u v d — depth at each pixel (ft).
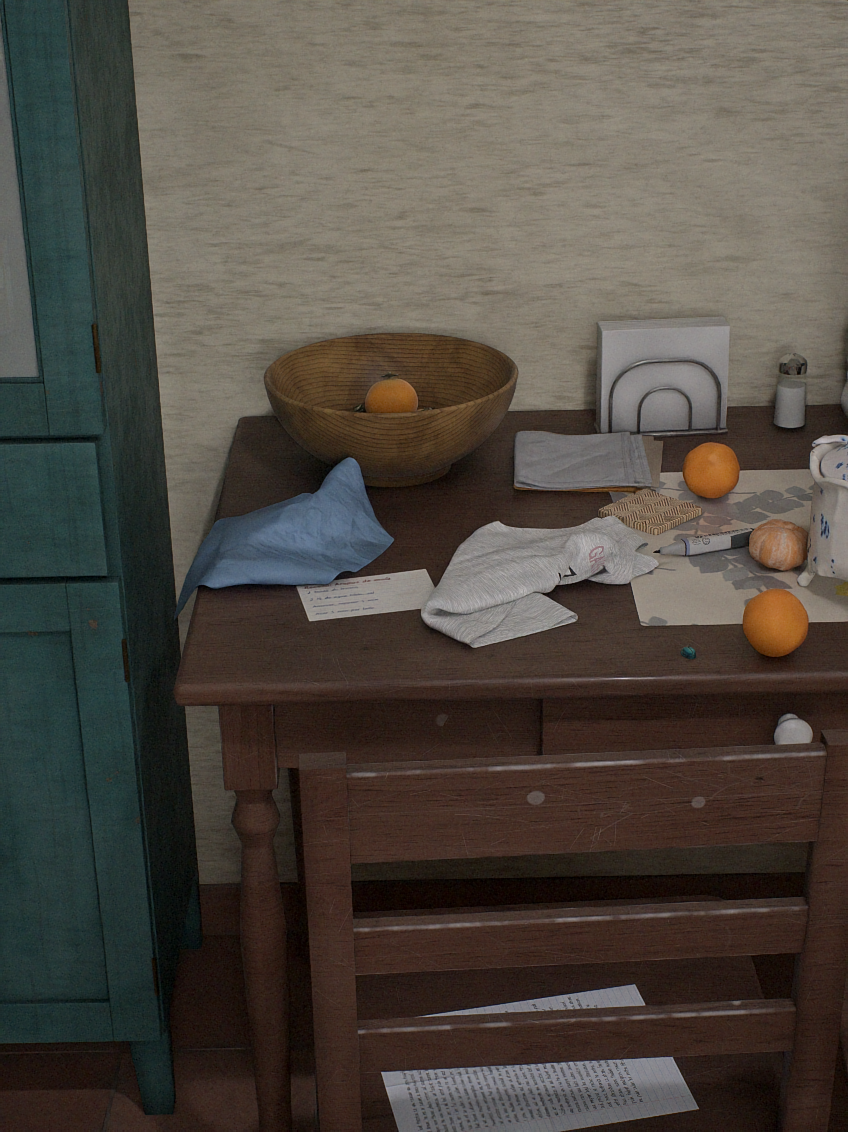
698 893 8.701
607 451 7.210
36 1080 7.904
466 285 7.583
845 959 4.770
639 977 6.000
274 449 7.420
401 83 7.267
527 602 6.099
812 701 5.794
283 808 8.541
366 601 6.180
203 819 8.562
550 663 5.769
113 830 7.090
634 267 7.556
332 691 5.697
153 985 7.368
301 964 8.580
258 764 5.928
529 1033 4.867
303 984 8.448
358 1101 4.914
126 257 6.970
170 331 7.655
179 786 8.093
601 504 6.862
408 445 6.759
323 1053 4.826
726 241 7.516
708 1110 5.440
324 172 7.402
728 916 4.703
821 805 4.536
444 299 7.606
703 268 7.559
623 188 7.431
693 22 7.180
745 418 7.619
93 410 6.432
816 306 7.623
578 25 7.183
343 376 7.464
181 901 8.082
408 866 8.665
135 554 7.037
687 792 4.497
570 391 7.762
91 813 7.060
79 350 6.348
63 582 6.700
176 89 7.273
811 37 7.204
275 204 7.451
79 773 7.023
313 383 7.387
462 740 5.919
